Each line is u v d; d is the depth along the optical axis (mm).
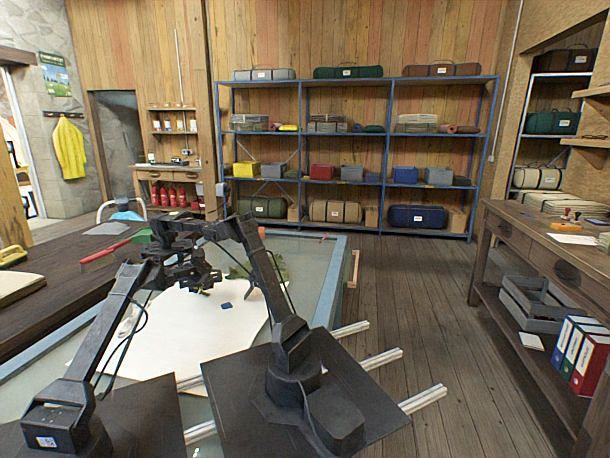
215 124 1901
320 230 4774
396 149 4600
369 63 4333
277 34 4455
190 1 1691
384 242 4290
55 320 1096
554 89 4003
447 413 1705
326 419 606
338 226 4581
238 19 4498
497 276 3318
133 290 666
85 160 5358
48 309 1107
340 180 4492
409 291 2992
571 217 2018
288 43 4462
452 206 4685
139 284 678
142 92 5118
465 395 1822
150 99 5127
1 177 2464
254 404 693
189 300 1172
